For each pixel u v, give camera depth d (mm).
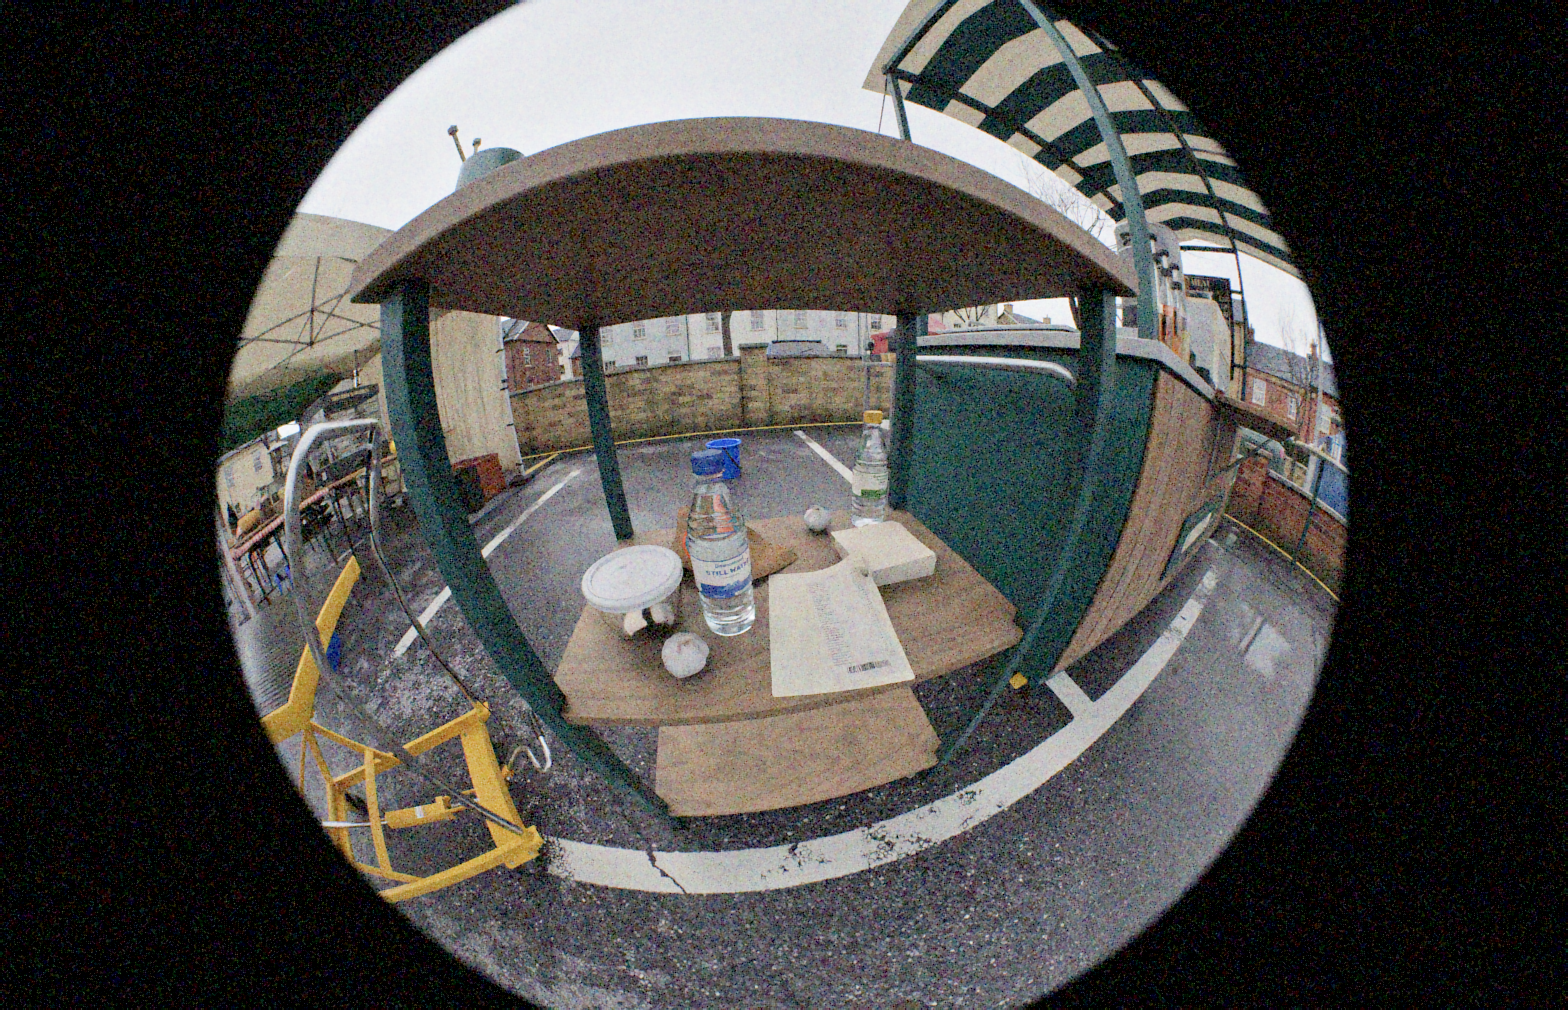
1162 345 227
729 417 4154
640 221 144
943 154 97
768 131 87
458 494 166
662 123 76
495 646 190
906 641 339
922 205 132
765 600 423
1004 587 684
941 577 443
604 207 116
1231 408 300
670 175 101
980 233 152
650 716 256
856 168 103
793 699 280
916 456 1064
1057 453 505
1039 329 499
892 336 2370
